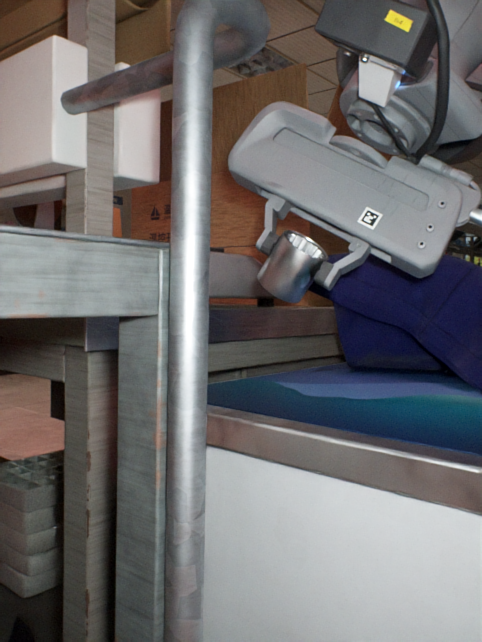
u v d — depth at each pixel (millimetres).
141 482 305
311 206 471
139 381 304
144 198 1138
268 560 396
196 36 272
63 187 567
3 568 1226
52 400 1071
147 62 389
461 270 566
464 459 308
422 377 617
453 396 501
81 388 519
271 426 381
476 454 316
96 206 492
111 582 539
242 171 492
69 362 530
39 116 464
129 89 408
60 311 249
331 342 830
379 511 341
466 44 458
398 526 334
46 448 3030
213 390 507
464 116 416
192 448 280
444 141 459
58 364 542
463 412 431
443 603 317
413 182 454
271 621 395
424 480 313
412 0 465
